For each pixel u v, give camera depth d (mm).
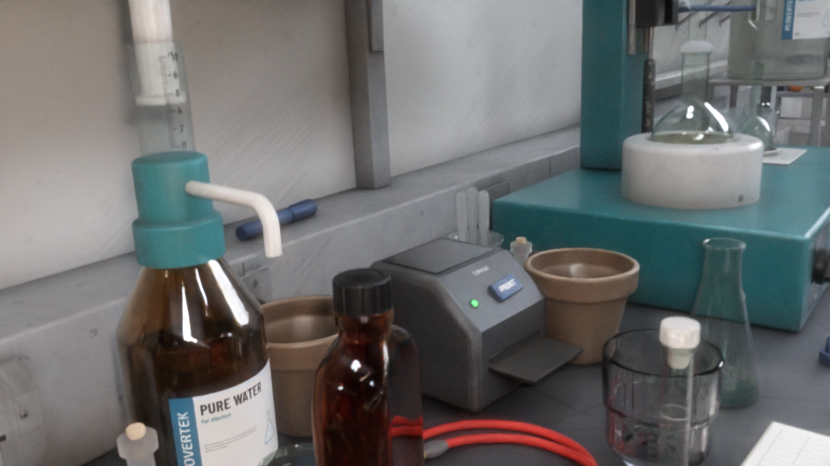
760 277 819
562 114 1496
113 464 624
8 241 666
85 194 718
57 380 593
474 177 1059
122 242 756
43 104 675
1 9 636
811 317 856
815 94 1628
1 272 665
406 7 1065
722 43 2243
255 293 732
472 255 720
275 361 605
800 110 5786
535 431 637
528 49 1355
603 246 923
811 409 660
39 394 583
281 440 650
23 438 565
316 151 959
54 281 683
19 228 672
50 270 700
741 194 911
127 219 757
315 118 950
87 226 724
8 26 642
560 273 815
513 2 1293
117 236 751
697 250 854
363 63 968
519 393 713
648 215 892
